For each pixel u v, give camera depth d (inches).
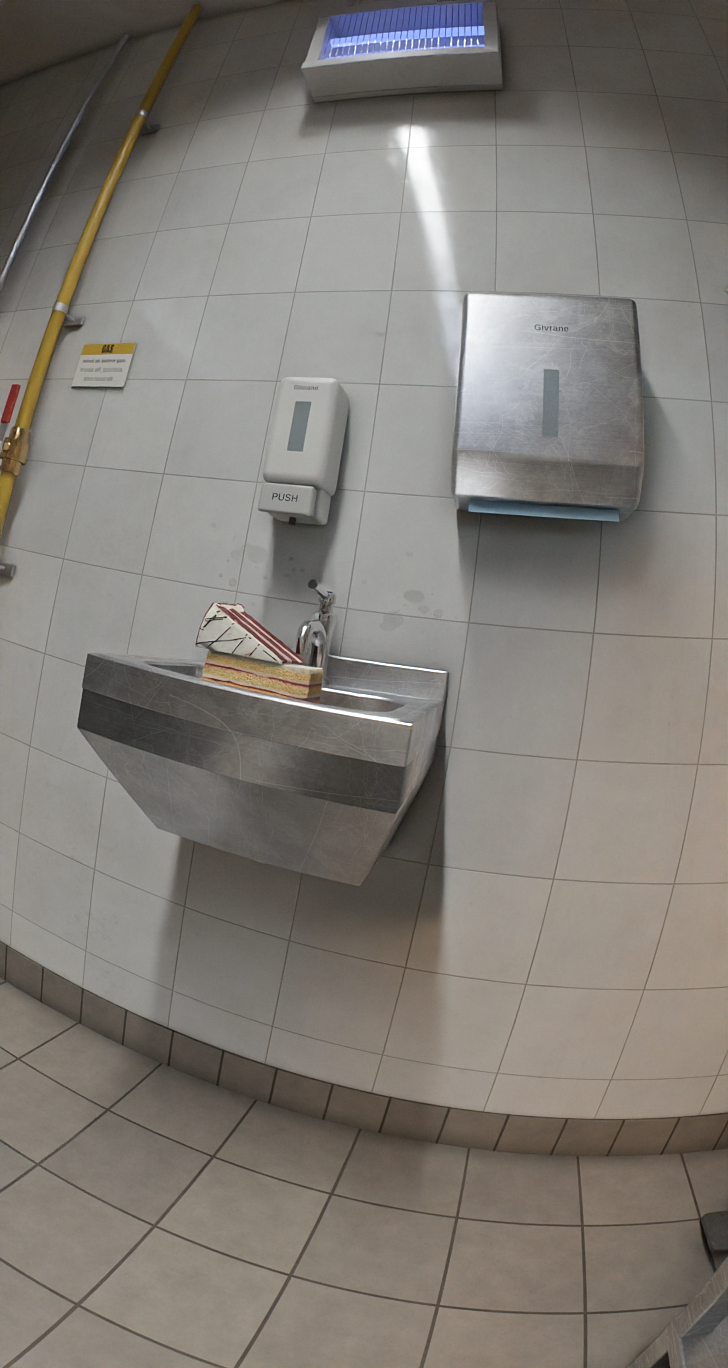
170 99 64.30
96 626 43.88
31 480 50.44
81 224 60.40
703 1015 22.23
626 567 34.78
